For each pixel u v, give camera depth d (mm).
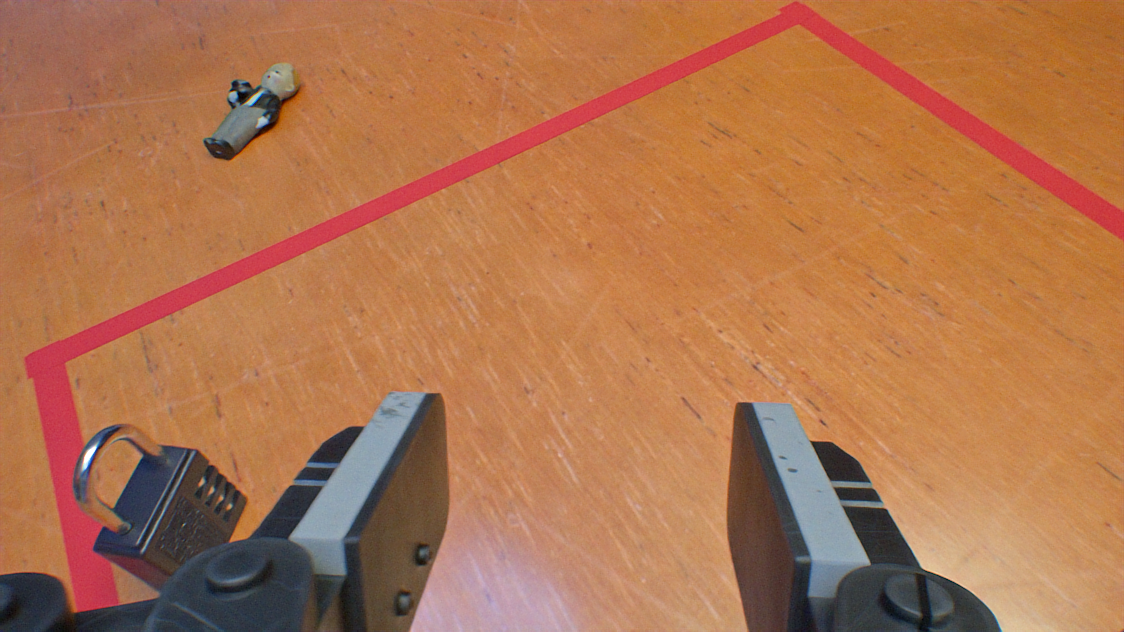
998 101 501
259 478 391
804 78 535
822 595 71
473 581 349
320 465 94
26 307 479
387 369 424
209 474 353
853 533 74
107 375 441
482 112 548
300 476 92
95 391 435
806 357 401
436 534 106
